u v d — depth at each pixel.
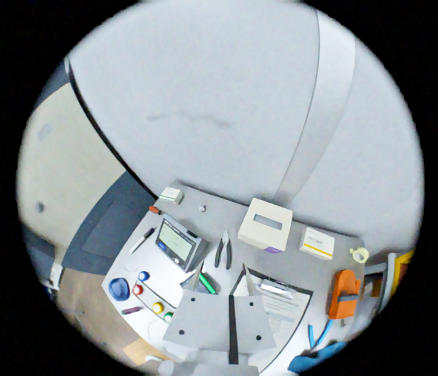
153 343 0.103
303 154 0.172
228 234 0.330
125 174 0.786
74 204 0.417
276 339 0.109
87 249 0.500
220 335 0.053
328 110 0.098
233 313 0.080
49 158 0.203
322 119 0.113
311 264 0.226
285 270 0.235
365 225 0.184
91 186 0.532
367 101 0.051
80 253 0.430
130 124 0.331
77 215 0.440
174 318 0.067
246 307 0.091
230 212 0.378
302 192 0.243
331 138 0.125
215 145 0.259
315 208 0.259
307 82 0.089
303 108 0.119
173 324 0.059
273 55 0.080
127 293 0.203
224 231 0.337
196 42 0.090
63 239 0.309
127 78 0.168
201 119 0.215
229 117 0.188
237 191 0.374
